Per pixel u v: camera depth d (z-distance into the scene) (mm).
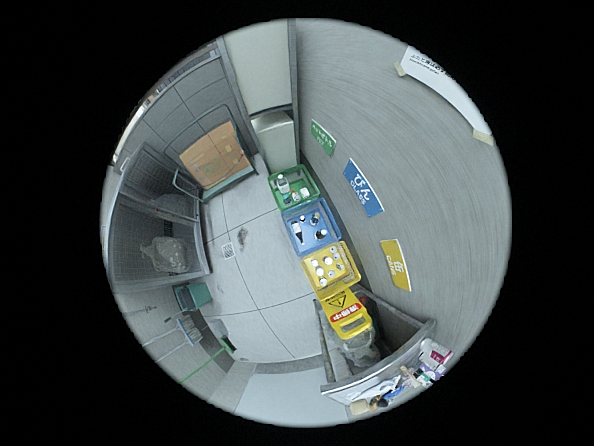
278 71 180
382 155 230
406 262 274
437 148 83
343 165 434
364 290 629
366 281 658
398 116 117
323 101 281
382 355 351
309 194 1048
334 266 906
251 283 855
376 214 363
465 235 70
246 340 678
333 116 301
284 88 283
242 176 995
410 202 209
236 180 998
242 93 228
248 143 968
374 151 248
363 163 318
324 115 339
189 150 554
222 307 765
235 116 593
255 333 718
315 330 756
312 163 760
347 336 277
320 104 307
